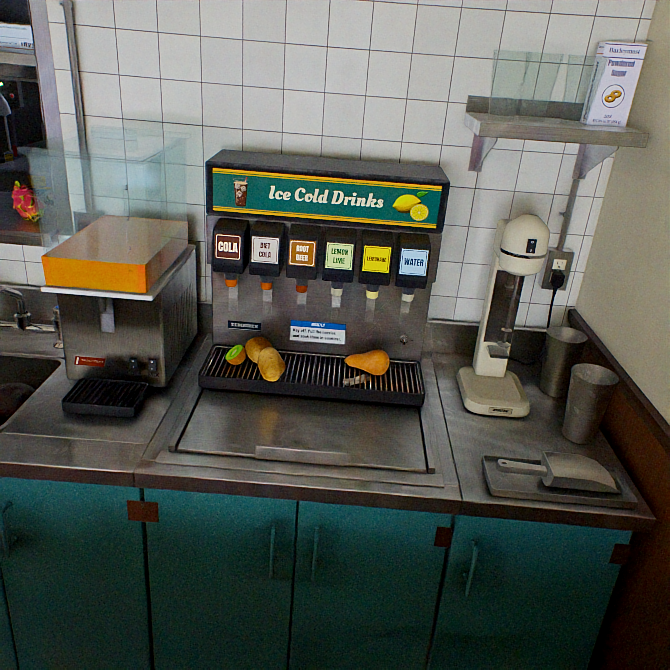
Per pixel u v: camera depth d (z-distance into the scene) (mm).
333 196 1487
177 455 1346
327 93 1647
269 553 1419
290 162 1528
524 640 1495
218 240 1471
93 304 1486
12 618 1539
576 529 1351
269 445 1342
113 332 1487
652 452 1355
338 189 1480
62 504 1386
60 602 1510
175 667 1588
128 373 1560
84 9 1593
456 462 1402
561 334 1715
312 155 1714
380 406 1567
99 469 1296
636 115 1574
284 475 1317
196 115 1685
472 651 1518
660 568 1292
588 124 1531
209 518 1385
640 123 1548
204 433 1409
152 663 1604
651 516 1286
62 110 1696
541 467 1341
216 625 1522
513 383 1683
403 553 1402
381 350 1615
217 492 1306
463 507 1293
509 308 1558
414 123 1668
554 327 1708
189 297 1735
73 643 1567
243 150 1717
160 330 1507
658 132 1453
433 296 1870
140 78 1653
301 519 1374
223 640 1542
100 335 1519
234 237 1467
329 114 1668
